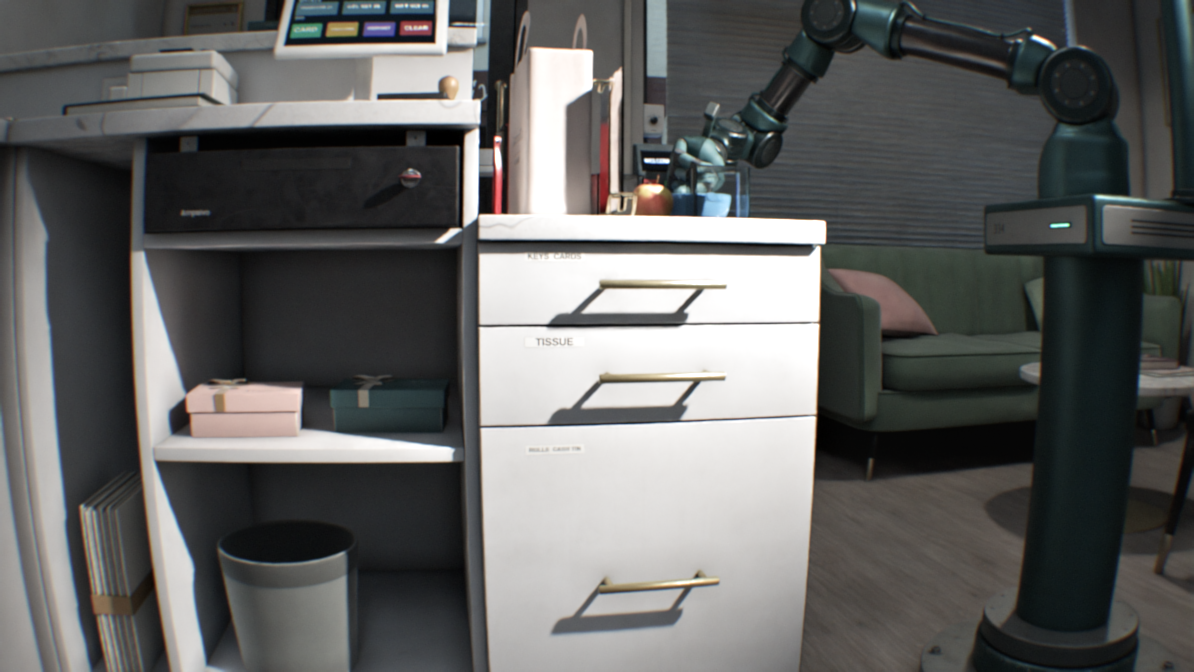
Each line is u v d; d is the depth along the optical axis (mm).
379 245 1174
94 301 1200
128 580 1049
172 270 1105
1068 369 1172
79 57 1250
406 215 1025
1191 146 1004
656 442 1110
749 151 1530
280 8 2958
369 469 1618
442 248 1523
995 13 3588
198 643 1116
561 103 1094
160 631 1165
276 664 1104
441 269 1620
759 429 1137
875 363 2678
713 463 1128
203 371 1265
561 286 1072
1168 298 2988
